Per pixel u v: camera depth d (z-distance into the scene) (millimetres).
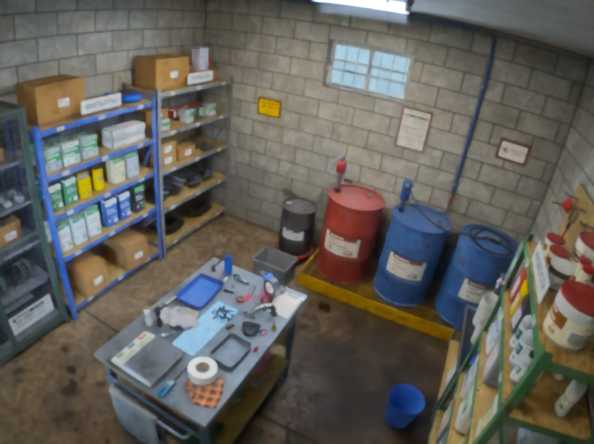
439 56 3372
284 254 4197
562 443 1469
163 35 3749
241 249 4592
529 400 1422
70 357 2831
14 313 2571
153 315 2311
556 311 1259
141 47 3544
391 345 3508
